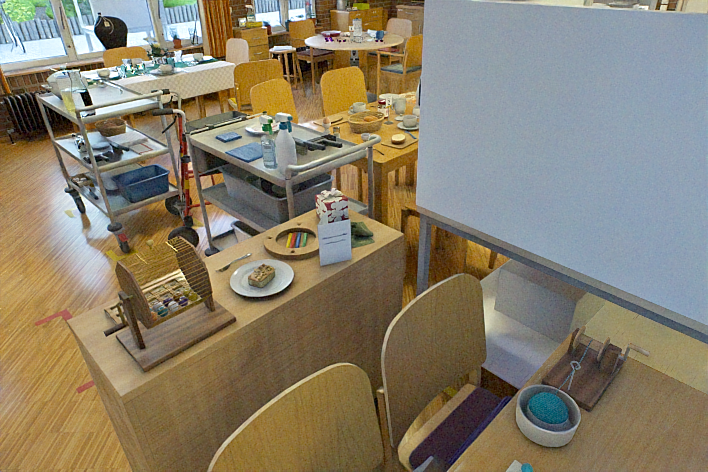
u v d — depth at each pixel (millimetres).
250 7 6385
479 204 1574
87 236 3323
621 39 1101
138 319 1214
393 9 8261
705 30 985
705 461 998
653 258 1231
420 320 1270
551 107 1279
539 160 1361
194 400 1269
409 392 1290
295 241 1670
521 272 2060
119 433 1461
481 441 1049
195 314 1320
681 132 1083
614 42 1114
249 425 930
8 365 2289
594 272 1365
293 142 1937
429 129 1610
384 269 1689
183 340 1233
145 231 3365
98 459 1853
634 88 1119
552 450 1027
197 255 1188
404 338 1223
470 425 1379
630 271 1288
